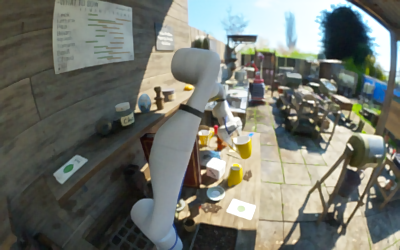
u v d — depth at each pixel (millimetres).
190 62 284
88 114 446
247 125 3203
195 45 1460
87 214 410
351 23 7834
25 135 195
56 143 315
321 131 2359
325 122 2389
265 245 952
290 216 1179
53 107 296
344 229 780
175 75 312
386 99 664
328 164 1770
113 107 570
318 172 1671
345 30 8783
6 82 103
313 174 1655
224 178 822
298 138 2567
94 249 384
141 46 666
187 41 1175
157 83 873
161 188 277
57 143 319
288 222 1125
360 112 3588
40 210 202
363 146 660
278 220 1174
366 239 496
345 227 794
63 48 276
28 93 194
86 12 302
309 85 5017
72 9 240
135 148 741
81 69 379
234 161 958
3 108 107
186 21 1085
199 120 311
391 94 582
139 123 577
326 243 749
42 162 254
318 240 820
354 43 8222
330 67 5125
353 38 8219
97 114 489
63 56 287
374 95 4690
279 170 1852
